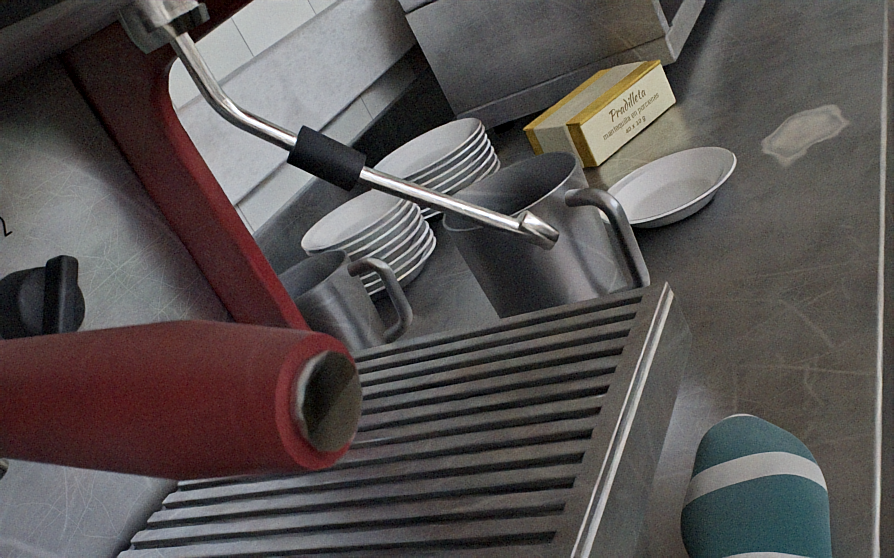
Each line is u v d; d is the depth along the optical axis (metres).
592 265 0.588
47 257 0.435
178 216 0.496
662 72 0.939
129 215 0.479
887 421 0.445
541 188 0.648
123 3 0.313
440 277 0.852
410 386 0.430
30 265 0.427
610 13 1.008
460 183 0.949
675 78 1.026
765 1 1.115
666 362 0.373
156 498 0.457
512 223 0.394
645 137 0.910
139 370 0.166
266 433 0.154
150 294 0.480
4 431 0.189
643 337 0.369
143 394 0.164
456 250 0.892
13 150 0.432
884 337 0.489
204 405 0.158
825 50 0.880
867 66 0.799
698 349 0.555
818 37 0.920
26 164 0.436
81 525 0.421
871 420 0.437
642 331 0.374
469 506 0.328
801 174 0.685
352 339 0.706
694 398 0.516
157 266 0.487
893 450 0.442
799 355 0.504
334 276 0.692
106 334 0.182
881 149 0.660
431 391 0.415
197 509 0.425
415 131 1.271
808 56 0.888
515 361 0.402
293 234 1.022
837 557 0.380
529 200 0.655
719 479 0.410
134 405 0.165
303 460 0.157
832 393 0.466
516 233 0.395
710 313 0.582
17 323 0.399
